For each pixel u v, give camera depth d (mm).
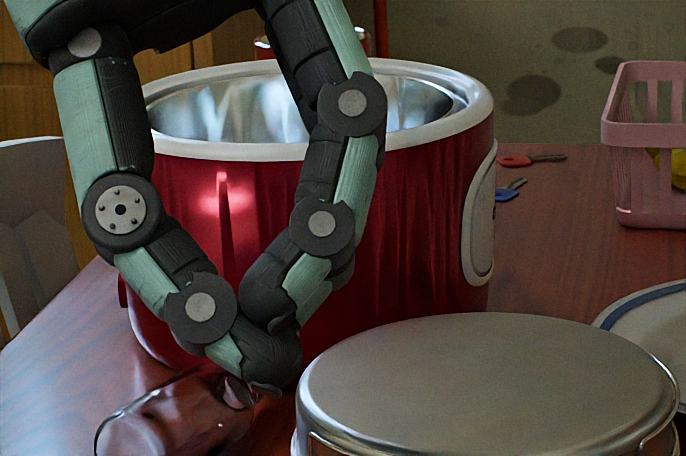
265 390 527
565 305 890
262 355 523
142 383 813
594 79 1946
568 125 1971
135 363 838
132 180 535
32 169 1052
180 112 883
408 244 774
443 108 860
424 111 882
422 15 1963
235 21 1500
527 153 1182
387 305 779
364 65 534
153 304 530
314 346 777
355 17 1980
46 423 773
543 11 1932
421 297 789
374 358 647
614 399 600
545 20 1935
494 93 1976
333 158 524
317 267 519
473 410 596
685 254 961
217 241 766
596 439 570
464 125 782
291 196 750
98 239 530
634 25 1916
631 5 1910
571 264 953
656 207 1039
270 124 918
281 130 921
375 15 1903
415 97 886
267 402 785
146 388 807
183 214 770
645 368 626
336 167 523
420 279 785
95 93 543
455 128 777
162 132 868
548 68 1953
